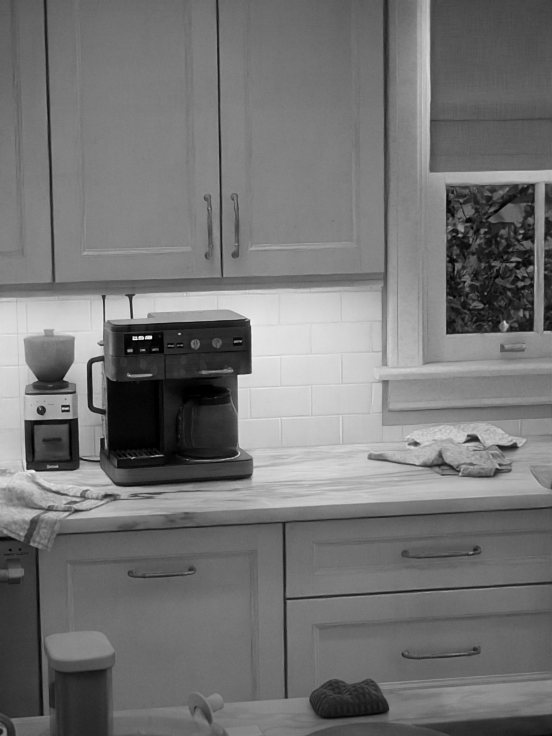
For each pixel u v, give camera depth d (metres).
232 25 4.033
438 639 4.023
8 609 3.832
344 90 4.105
